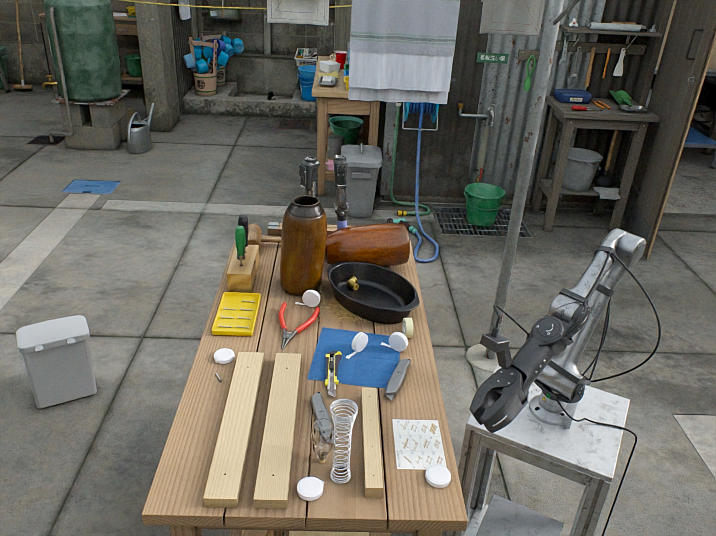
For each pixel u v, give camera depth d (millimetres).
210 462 1304
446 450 1366
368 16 1931
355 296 1890
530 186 4456
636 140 3890
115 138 5159
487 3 1918
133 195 4376
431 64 1996
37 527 2022
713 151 5925
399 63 2005
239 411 1407
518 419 1543
